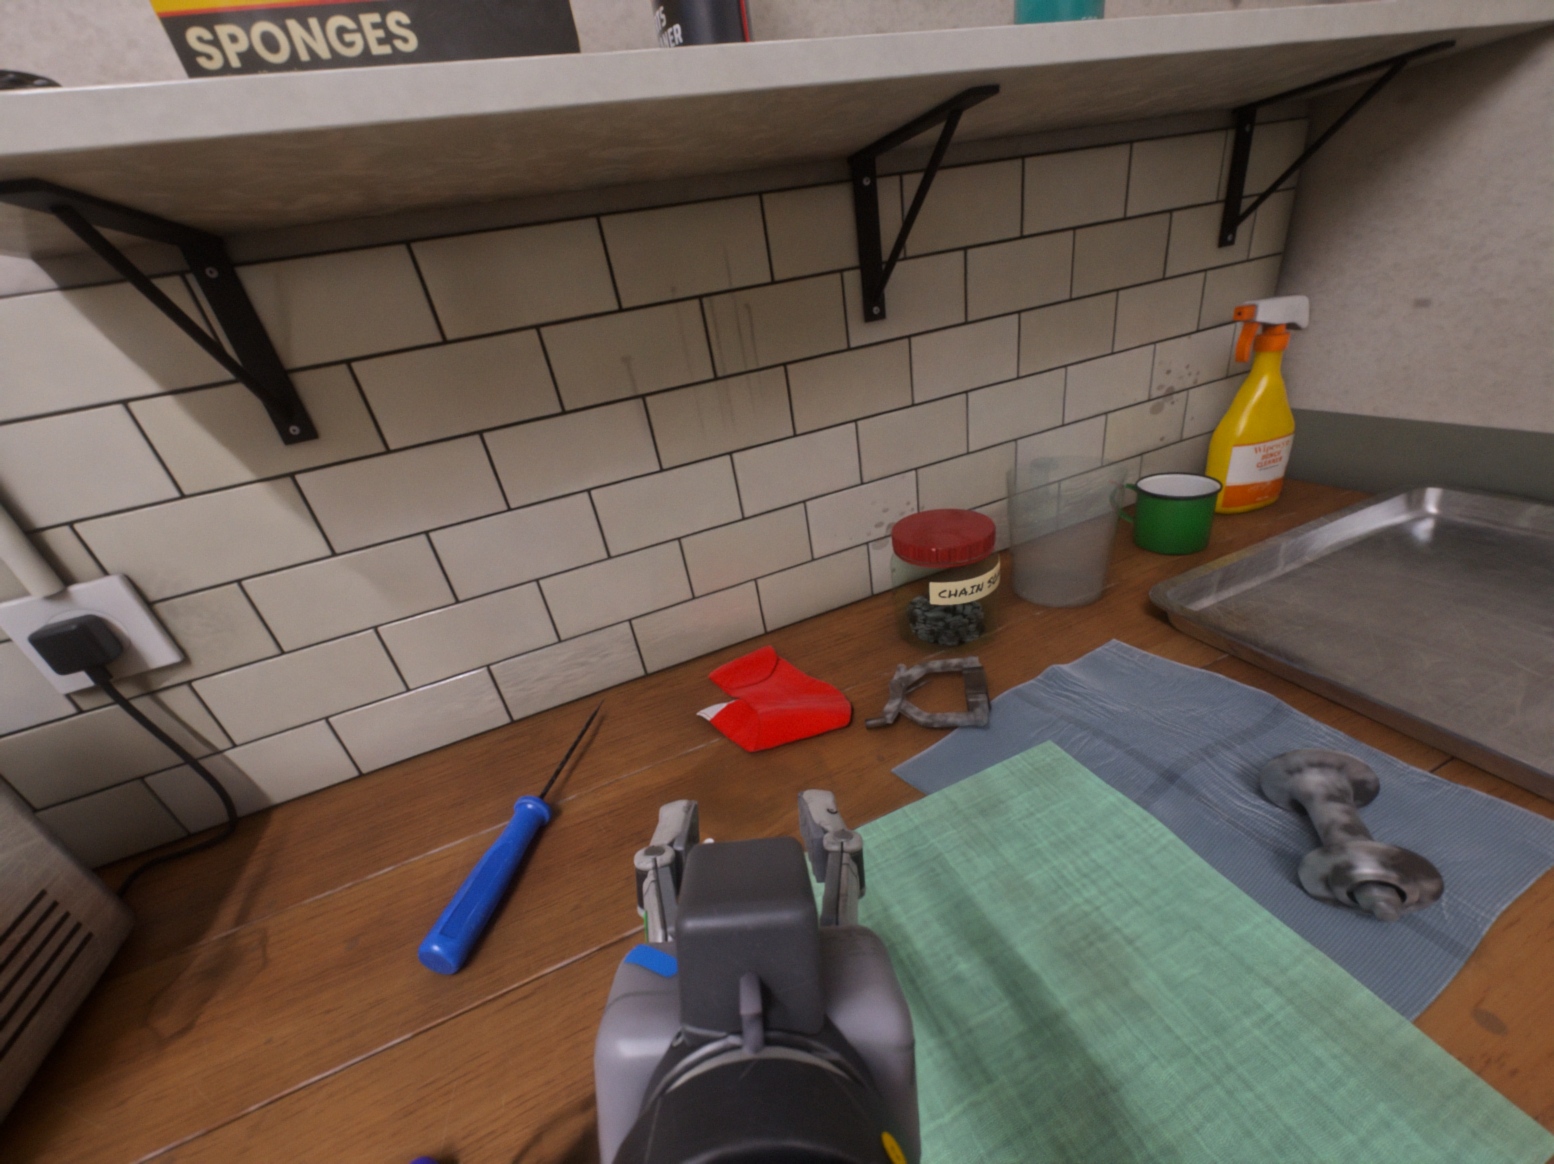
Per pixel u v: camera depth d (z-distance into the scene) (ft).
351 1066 1.133
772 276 1.821
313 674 1.751
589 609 1.991
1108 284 2.275
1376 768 1.330
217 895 1.574
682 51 0.992
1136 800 1.354
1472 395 2.163
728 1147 0.223
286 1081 1.127
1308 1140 0.821
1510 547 1.981
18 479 1.368
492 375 1.636
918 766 1.563
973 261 2.034
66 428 1.366
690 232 1.685
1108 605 2.092
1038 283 2.159
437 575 1.775
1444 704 1.449
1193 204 2.283
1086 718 1.618
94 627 1.455
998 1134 0.886
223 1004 1.291
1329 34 1.445
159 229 1.156
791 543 2.182
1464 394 2.181
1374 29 1.488
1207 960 1.044
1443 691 1.486
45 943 1.260
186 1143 1.063
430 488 1.683
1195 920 1.108
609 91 0.976
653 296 1.711
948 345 2.120
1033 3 1.435
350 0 0.910
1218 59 1.438
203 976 1.361
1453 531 2.124
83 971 1.318
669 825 0.617
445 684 1.905
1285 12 1.379
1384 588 1.897
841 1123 0.237
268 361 1.439
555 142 1.130
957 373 2.176
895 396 2.116
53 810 1.635
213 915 1.516
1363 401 2.459
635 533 1.952
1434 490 2.238
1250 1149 0.824
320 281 1.432
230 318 1.386
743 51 1.023
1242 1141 0.832
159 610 1.556
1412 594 1.847
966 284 2.061
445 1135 1.007
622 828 1.548
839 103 1.220
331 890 1.526
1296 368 2.643
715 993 0.289
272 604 1.645
